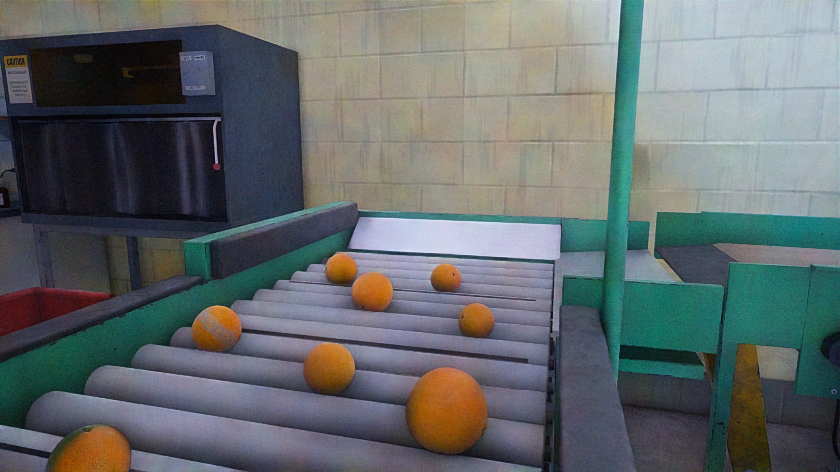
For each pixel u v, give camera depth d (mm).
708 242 1350
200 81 1939
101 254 2976
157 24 2691
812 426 2181
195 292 935
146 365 769
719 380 1408
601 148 2218
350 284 1197
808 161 2024
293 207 2533
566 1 2157
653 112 2141
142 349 788
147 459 511
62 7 2831
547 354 778
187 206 2151
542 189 2313
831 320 764
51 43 2137
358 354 775
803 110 2000
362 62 2434
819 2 1929
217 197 2075
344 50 2448
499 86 2287
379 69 2418
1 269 2441
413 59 2367
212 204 2081
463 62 2310
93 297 822
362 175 2530
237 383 677
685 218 1355
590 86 2188
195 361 755
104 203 2274
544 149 2281
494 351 796
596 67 2169
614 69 2152
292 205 2522
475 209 2409
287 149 2452
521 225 1492
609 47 2143
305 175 2612
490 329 840
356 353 777
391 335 847
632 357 836
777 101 2018
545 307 1008
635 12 630
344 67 2462
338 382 642
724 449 1436
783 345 786
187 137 2078
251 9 2538
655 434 2140
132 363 776
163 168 2147
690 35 2059
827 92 1970
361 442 540
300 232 1257
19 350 626
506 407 632
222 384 670
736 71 2037
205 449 557
